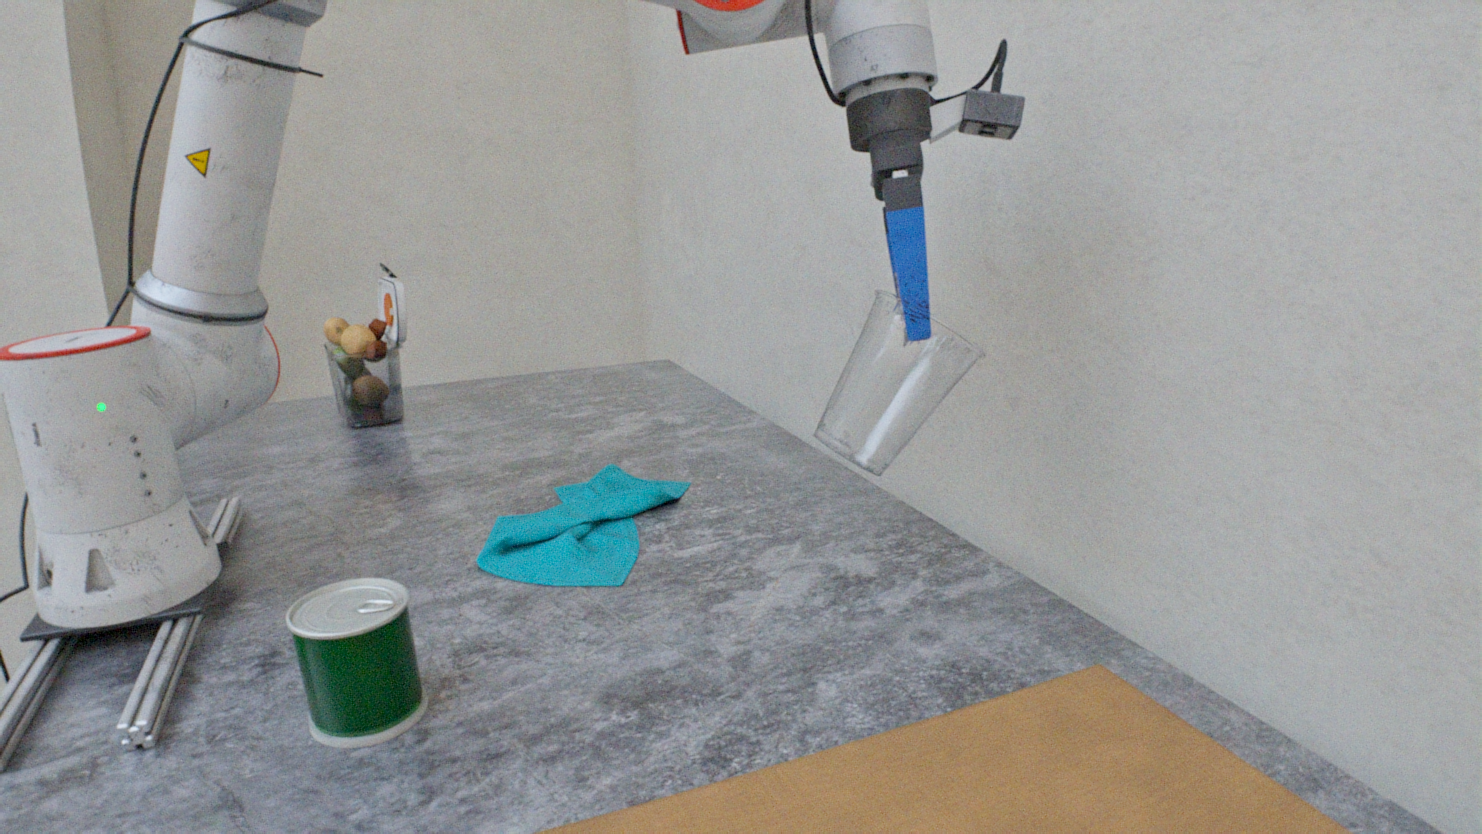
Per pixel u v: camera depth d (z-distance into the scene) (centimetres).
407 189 177.0
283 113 69.5
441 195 180.0
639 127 187.9
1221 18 57.6
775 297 134.1
